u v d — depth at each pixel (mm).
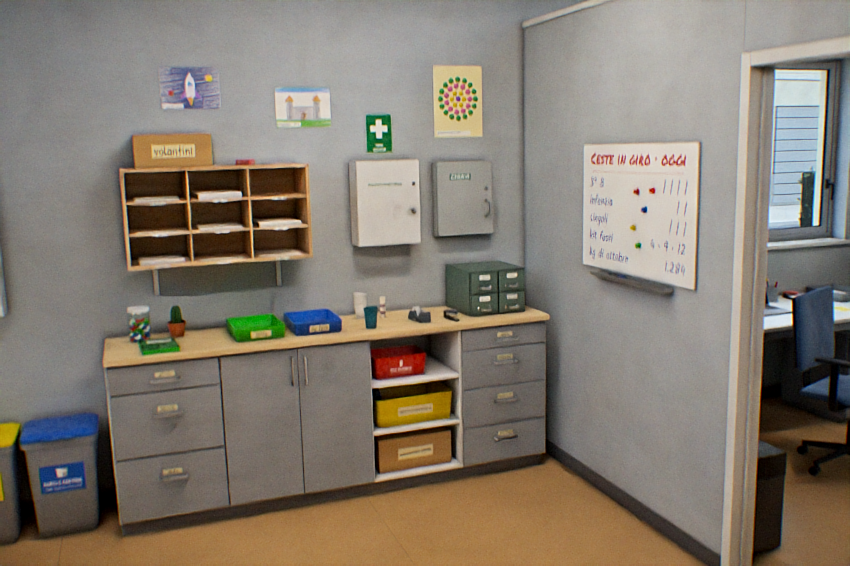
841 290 5630
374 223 4397
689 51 3345
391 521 3992
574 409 4489
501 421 4465
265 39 4197
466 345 4320
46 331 4038
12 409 4036
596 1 3939
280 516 4075
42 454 3812
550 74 4437
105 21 3921
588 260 4201
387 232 4431
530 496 4237
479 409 4406
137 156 3802
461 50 4579
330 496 4246
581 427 4432
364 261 4567
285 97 4274
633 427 3957
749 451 3283
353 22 4343
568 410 4553
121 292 4136
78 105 3935
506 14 4642
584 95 4130
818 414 5342
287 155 4327
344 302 4562
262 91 4231
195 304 4275
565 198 4395
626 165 3813
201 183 4187
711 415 3402
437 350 4642
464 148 4675
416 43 4482
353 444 4178
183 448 3873
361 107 4428
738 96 3100
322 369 4058
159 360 3753
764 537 3580
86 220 4026
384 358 4260
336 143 4409
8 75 3810
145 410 3784
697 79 3313
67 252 4017
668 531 3740
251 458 3998
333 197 4449
